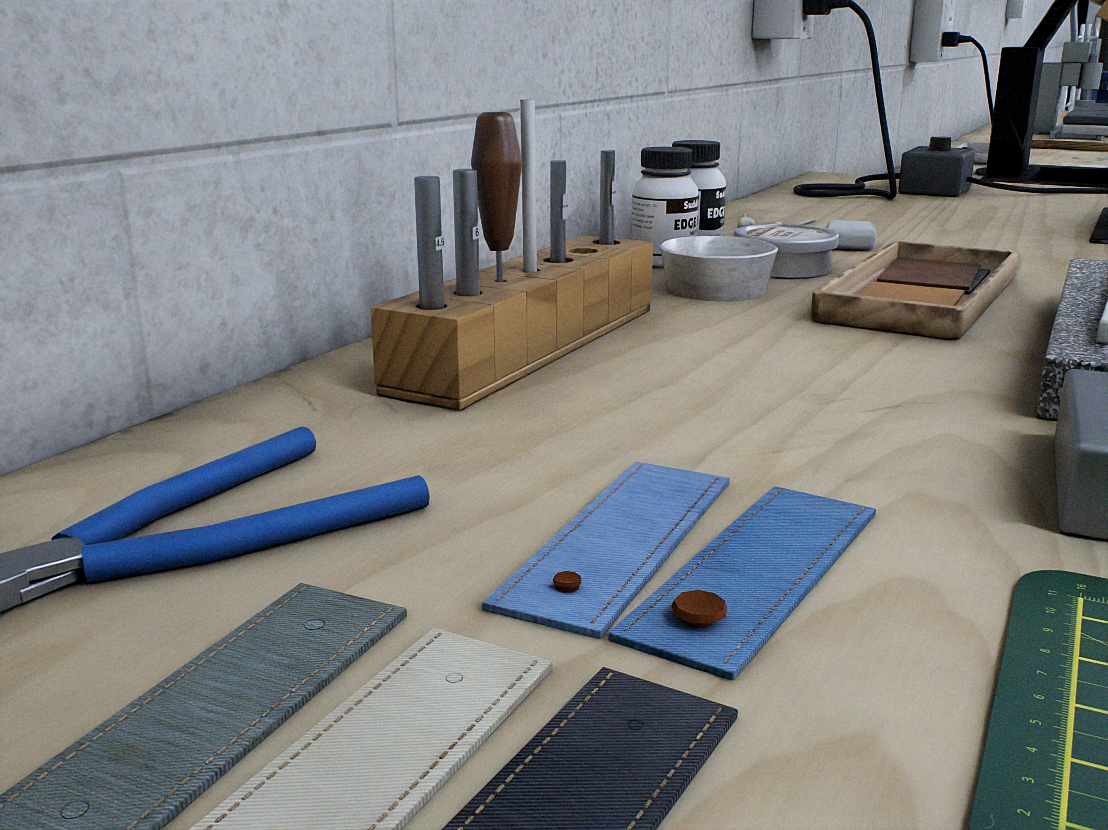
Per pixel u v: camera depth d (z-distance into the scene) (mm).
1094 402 417
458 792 257
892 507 410
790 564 360
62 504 413
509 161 550
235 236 539
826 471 444
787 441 477
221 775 261
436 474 441
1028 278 792
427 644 313
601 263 623
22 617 333
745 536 380
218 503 414
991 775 259
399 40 628
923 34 1811
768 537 379
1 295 433
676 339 635
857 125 1598
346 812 246
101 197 467
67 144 448
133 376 497
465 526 395
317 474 441
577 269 603
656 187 807
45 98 436
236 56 521
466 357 511
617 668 307
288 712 283
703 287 723
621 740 270
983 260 794
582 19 815
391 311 516
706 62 1044
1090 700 288
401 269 665
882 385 552
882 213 1076
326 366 584
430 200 501
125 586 352
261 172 548
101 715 286
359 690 291
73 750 267
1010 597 345
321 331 608
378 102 620
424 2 643
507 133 549
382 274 649
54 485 431
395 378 527
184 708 283
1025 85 1441
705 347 619
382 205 638
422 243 508
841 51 1458
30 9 424
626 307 664
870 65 1609
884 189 1240
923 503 414
